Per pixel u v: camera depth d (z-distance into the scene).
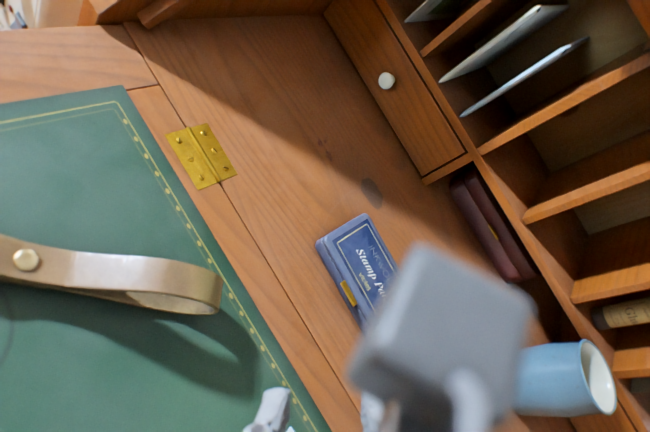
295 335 0.300
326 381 0.301
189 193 0.290
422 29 0.468
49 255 0.212
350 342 0.329
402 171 0.471
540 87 0.527
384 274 0.359
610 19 0.460
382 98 0.482
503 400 0.059
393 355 0.061
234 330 0.272
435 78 0.439
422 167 0.483
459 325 0.065
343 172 0.405
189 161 0.300
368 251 0.358
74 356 0.212
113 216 0.251
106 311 0.229
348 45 0.483
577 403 0.377
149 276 0.219
